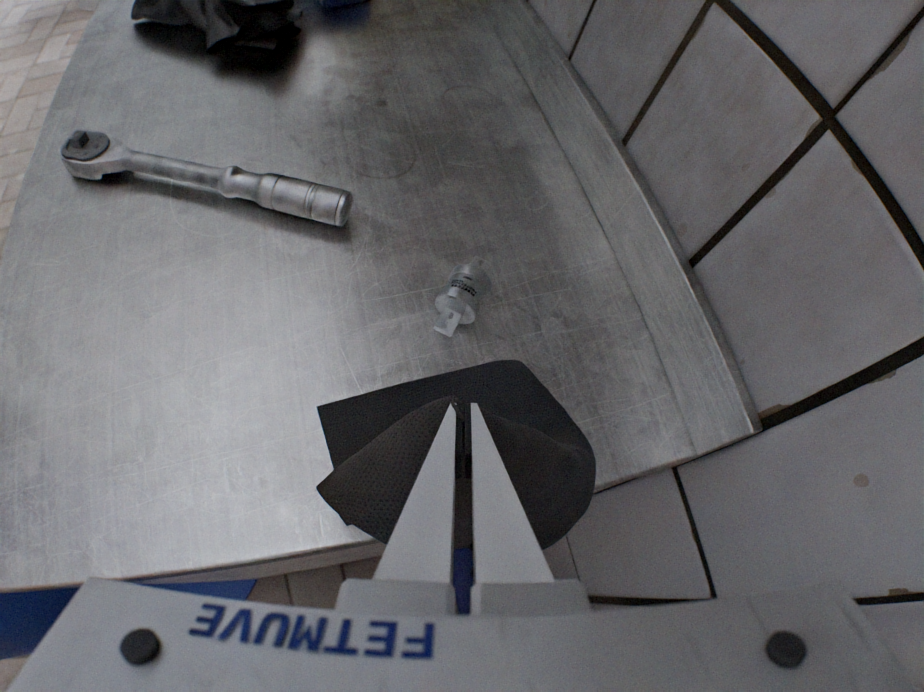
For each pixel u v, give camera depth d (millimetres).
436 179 386
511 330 340
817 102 204
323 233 343
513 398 311
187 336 291
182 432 267
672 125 313
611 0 335
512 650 60
